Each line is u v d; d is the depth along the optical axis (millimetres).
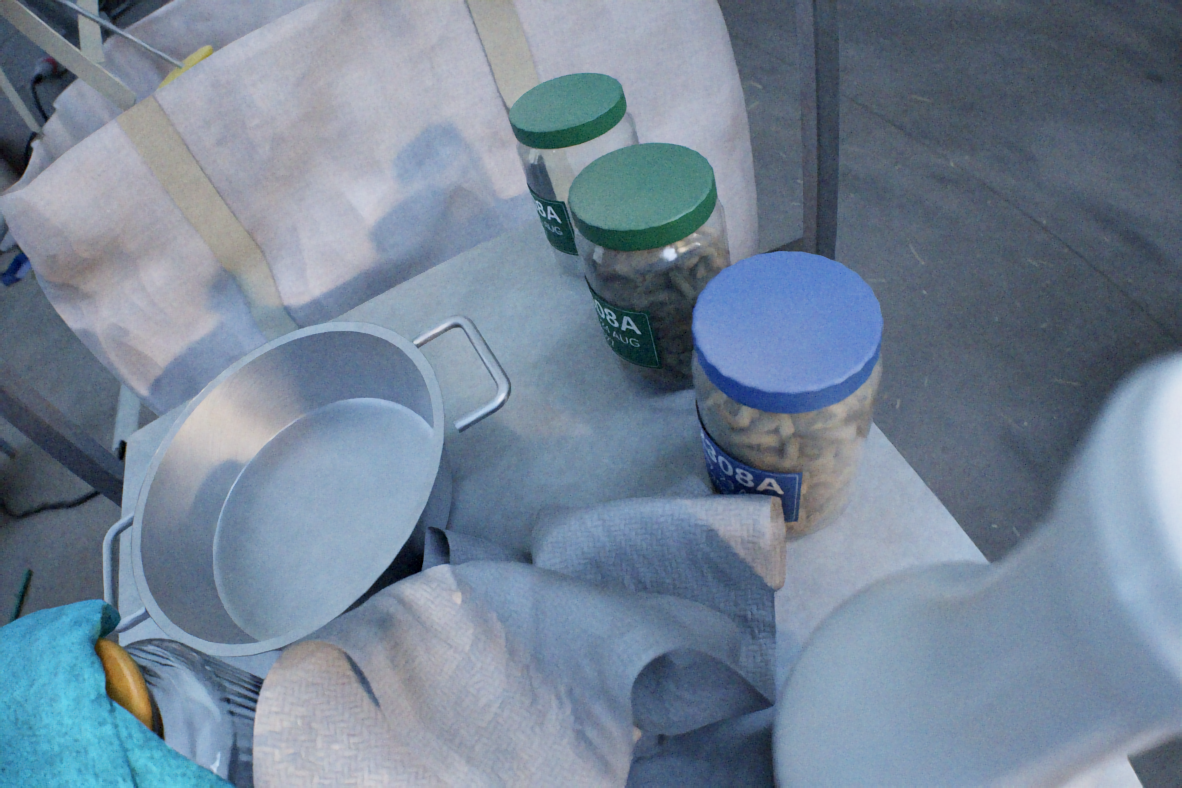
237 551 407
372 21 565
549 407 420
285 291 713
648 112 748
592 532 287
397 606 238
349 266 711
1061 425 1157
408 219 706
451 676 233
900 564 302
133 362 697
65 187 522
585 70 690
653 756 278
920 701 85
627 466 379
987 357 1304
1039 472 1117
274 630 363
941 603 96
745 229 957
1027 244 1461
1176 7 2113
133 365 699
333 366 446
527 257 517
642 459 380
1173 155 1515
